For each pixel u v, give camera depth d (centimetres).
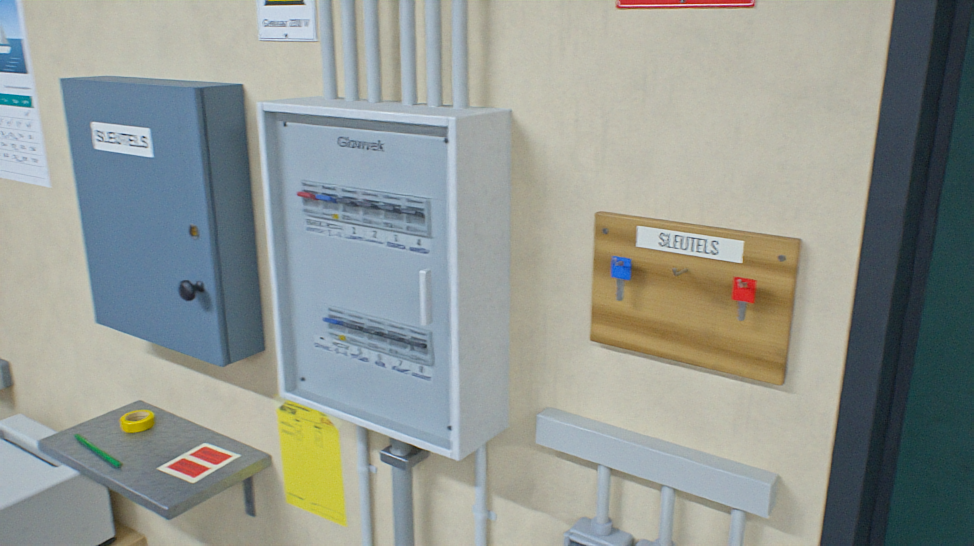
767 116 82.7
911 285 90.5
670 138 89.1
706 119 86.3
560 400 106.1
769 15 80.3
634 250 93.1
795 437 89.2
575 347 102.8
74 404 183.0
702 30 84.3
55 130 159.7
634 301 94.7
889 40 75.0
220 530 161.0
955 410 93.2
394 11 106.1
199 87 119.4
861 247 80.7
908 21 73.7
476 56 100.6
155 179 129.5
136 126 129.0
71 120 139.1
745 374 89.2
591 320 98.7
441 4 101.7
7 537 155.9
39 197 169.5
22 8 155.8
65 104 139.0
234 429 149.8
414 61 102.4
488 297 102.4
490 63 99.7
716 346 90.3
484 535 118.3
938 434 94.9
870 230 79.8
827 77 78.6
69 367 180.1
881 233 79.3
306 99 111.4
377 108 99.7
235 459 143.2
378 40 105.1
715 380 93.0
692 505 98.7
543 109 97.1
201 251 127.2
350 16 106.0
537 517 113.2
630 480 102.9
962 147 86.5
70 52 150.3
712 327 90.0
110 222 140.0
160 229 132.1
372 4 103.3
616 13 89.1
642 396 99.0
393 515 122.9
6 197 177.6
